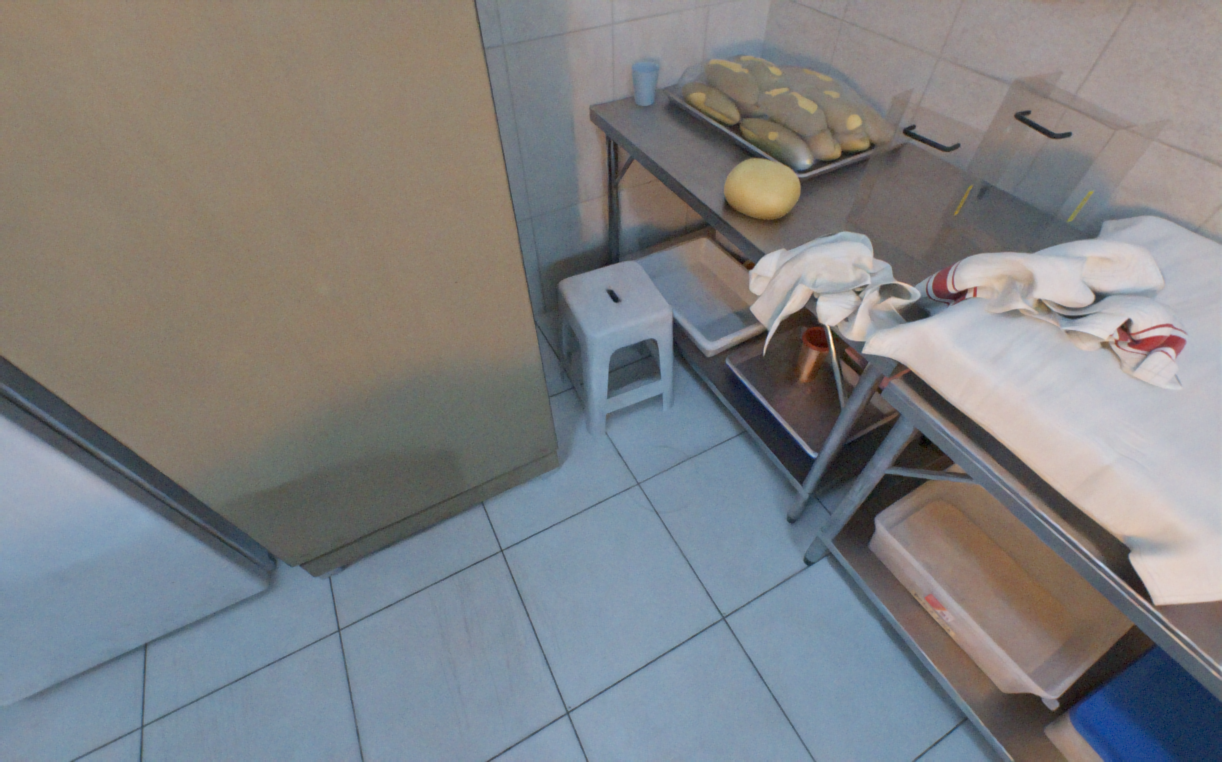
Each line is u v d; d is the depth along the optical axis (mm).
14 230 607
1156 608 630
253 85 619
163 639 1340
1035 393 717
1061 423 689
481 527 1521
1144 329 707
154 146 615
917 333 819
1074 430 680
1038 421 706
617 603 1378
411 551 1478
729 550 1465
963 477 858
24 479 856
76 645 1174
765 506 1548
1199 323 789
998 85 1177
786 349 1654
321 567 1376
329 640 1332
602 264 2071
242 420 930
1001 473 751
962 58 1221
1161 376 700
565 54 1458
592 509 1551
